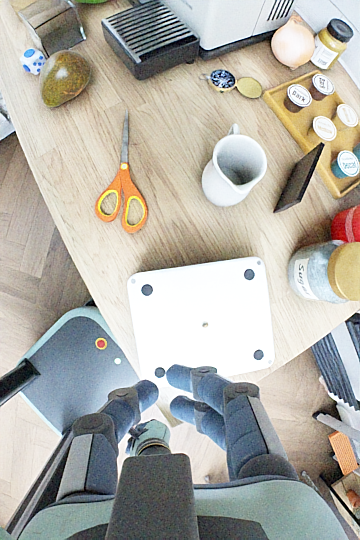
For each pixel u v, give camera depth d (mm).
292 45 317
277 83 375
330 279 269
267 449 68
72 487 67
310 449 1301
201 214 365
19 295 1232
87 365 989
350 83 383
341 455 1091
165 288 296
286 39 315
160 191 363
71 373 985
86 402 987
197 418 138
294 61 342
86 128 358
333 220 372
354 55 348
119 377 995
